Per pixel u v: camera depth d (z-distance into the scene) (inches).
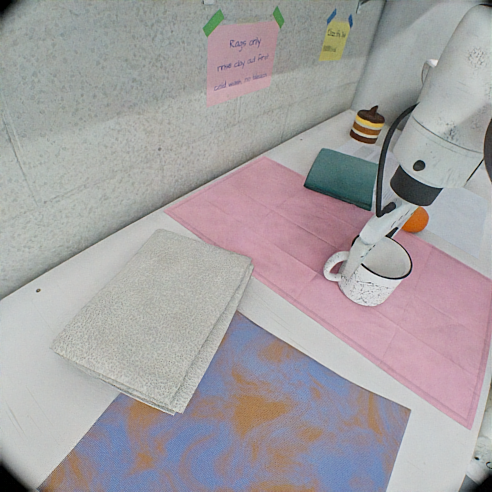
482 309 18.33
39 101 11.60
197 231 20.04
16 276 15.02
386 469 11.31
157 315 13.70
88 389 12.21
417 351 15.64
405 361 15.14
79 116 13.47
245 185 24.65
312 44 26.00
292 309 16.66
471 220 25.81
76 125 13.60
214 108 20.75
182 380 12.06
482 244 23.48
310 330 15.86
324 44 27.53
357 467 11.32
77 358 11.82
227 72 19.69
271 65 23.02
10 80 10.19
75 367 12.78
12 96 10.60
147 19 13.32
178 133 19.34
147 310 13.82
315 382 13.83
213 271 15.97
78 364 11.98
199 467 10.76
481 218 26.35
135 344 12.57
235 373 13.69
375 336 16.04
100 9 11.36
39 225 14.74
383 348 15.55
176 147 19.89
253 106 24.28
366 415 12.94
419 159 11.26
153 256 16.19
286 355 14.63
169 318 13.68
